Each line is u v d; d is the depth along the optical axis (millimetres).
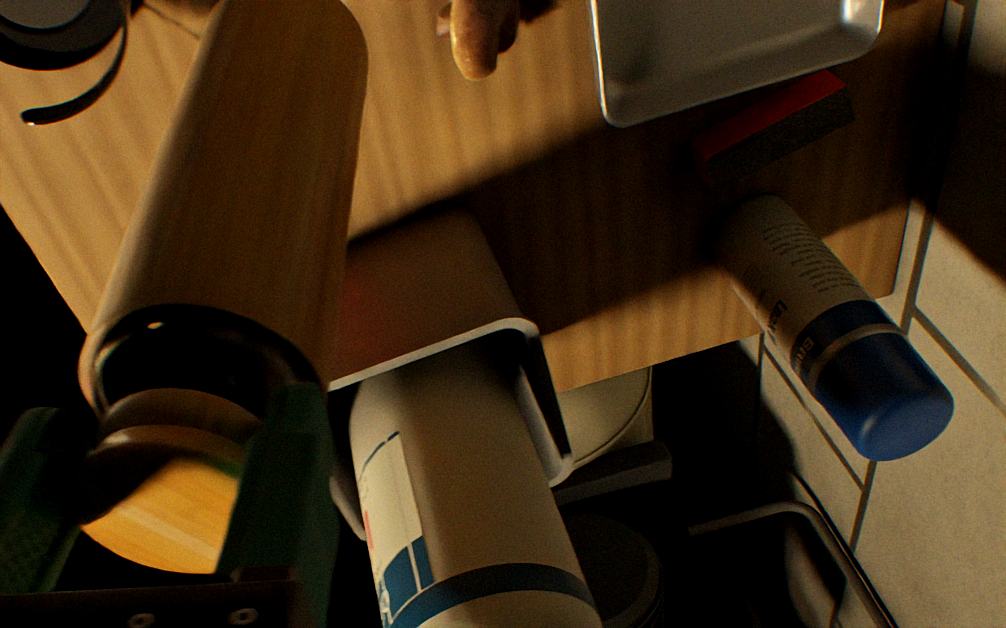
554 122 507
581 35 470
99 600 150
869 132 538
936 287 585
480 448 435
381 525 436
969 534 635
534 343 462
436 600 383
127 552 234
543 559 392
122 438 210
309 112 287
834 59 469
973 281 542
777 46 483
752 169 518
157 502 214
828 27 479
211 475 205
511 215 550
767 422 996
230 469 206
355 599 2270
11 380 1657
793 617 1104
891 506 749
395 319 483
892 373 443
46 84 449
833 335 472
